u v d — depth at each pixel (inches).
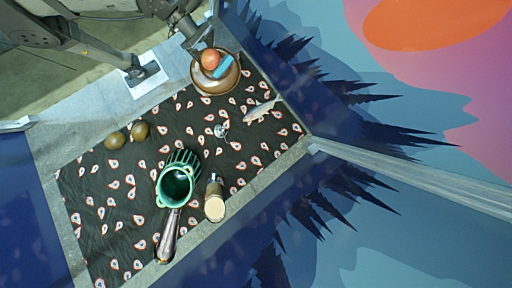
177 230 17.34
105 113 22.57
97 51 13.21
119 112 22.61
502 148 6.98
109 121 22.27
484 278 6.57
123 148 21.26
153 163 20.76
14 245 15.36
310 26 12.03
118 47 62.24
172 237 16.58
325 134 18.83
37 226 17.54
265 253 12.88
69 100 23.08
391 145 11.81
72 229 18.83
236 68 20.23
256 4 16.16
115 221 19.02
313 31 12.06
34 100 56.48
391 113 10.43
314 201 14.27
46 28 8.78
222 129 20.44
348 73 11.50
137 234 18.66
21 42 8.81
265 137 21.67
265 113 21.61
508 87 5.96
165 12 11.15
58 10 8.26
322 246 10.95
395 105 9.91
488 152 7.45
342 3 9.23
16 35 8.28
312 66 14.27
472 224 7.94
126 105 22.89
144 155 21.03
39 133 21.81
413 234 8.86
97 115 22.49
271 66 20.80
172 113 22.53
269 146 21.35
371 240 9.69
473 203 8.23
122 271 17.74
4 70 59.60
